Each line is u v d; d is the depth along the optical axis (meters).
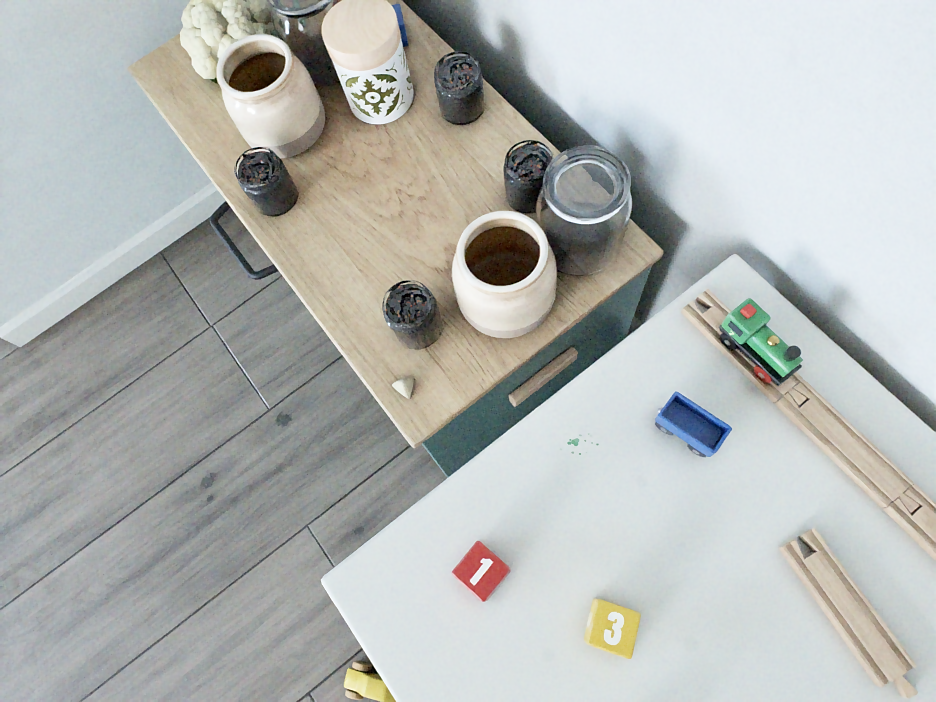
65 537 1.323
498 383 0.853
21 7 0.999
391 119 0.989
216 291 1.470
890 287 0.669
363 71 0.895
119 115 1.226
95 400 1.416
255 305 1.447
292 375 1.381
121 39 1.125
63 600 1.282
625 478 0.727
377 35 0.871
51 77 1.101
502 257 0.889
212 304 1.460
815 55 0.571
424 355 0.865
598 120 0.927
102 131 1.229
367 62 0.879
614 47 0.794
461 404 0.837
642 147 0.879
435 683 0.681
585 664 0.671
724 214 0.822
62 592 1.287
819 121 0.612
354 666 1.153
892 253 0.639
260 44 0.924
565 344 0.941
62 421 1.408
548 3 0.850
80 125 1.194
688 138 0.786
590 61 0.853
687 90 0.734
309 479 1.303
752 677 0.650
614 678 0.664
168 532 1.301
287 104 0.910
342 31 0.880
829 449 0.700
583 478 0.732
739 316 0.699
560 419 0.757
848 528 0.684
